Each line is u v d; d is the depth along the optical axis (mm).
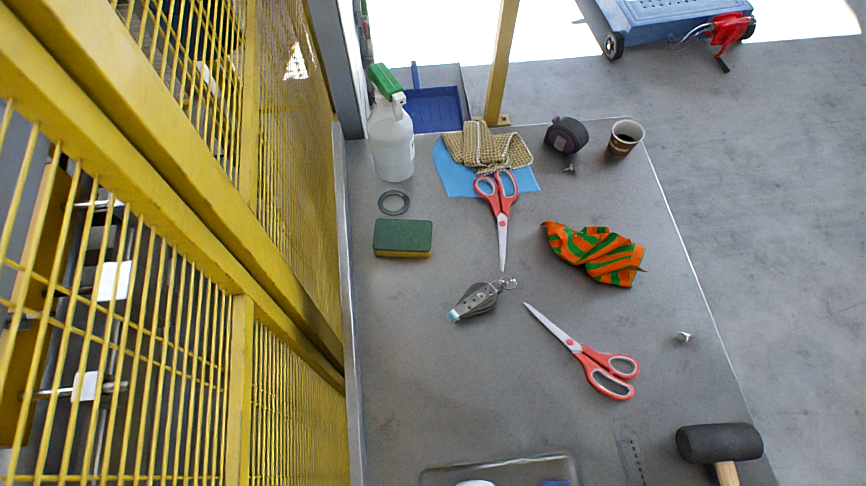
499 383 801
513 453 755
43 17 279
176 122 420
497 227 927
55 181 990
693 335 834
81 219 1073
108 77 325
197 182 449
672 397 790
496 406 786
